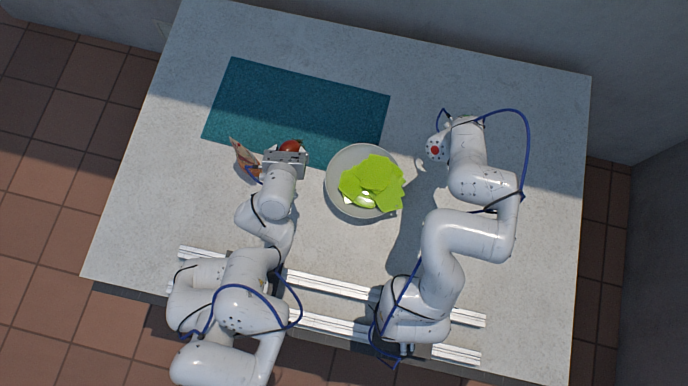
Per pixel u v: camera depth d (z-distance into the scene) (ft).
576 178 4.992
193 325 3.161
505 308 4.599
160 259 4.647
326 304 4.567
